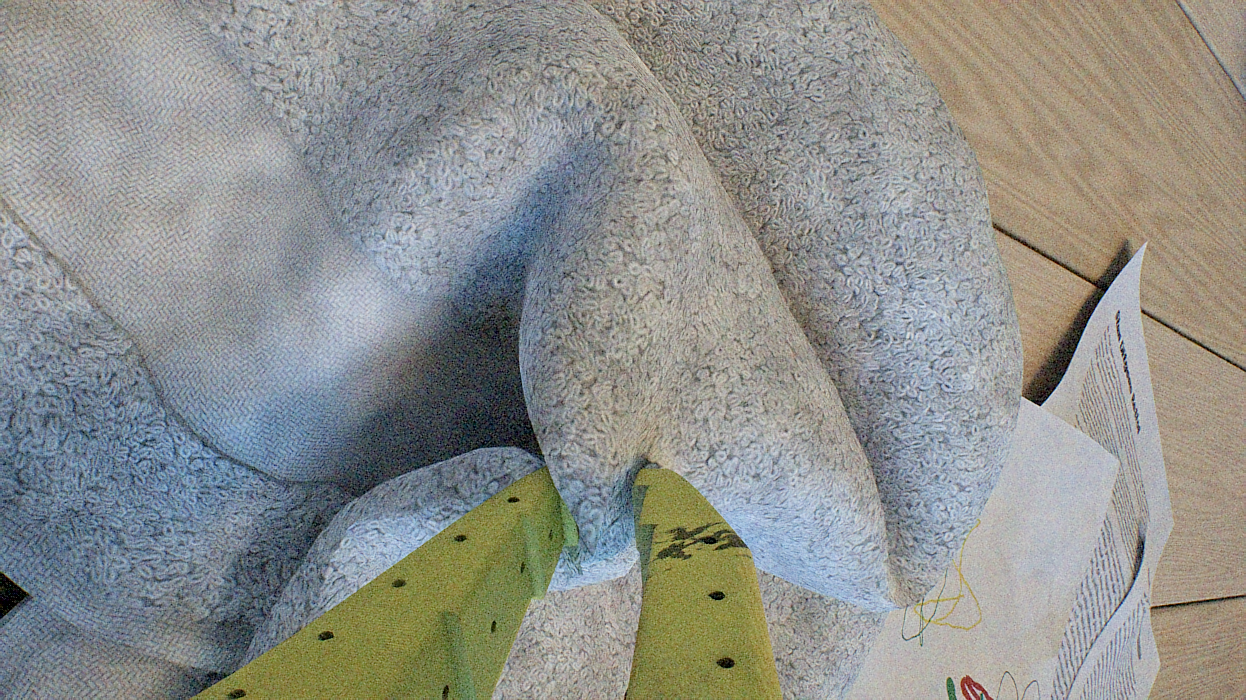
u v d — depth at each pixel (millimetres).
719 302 132
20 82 115
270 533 139
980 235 153
